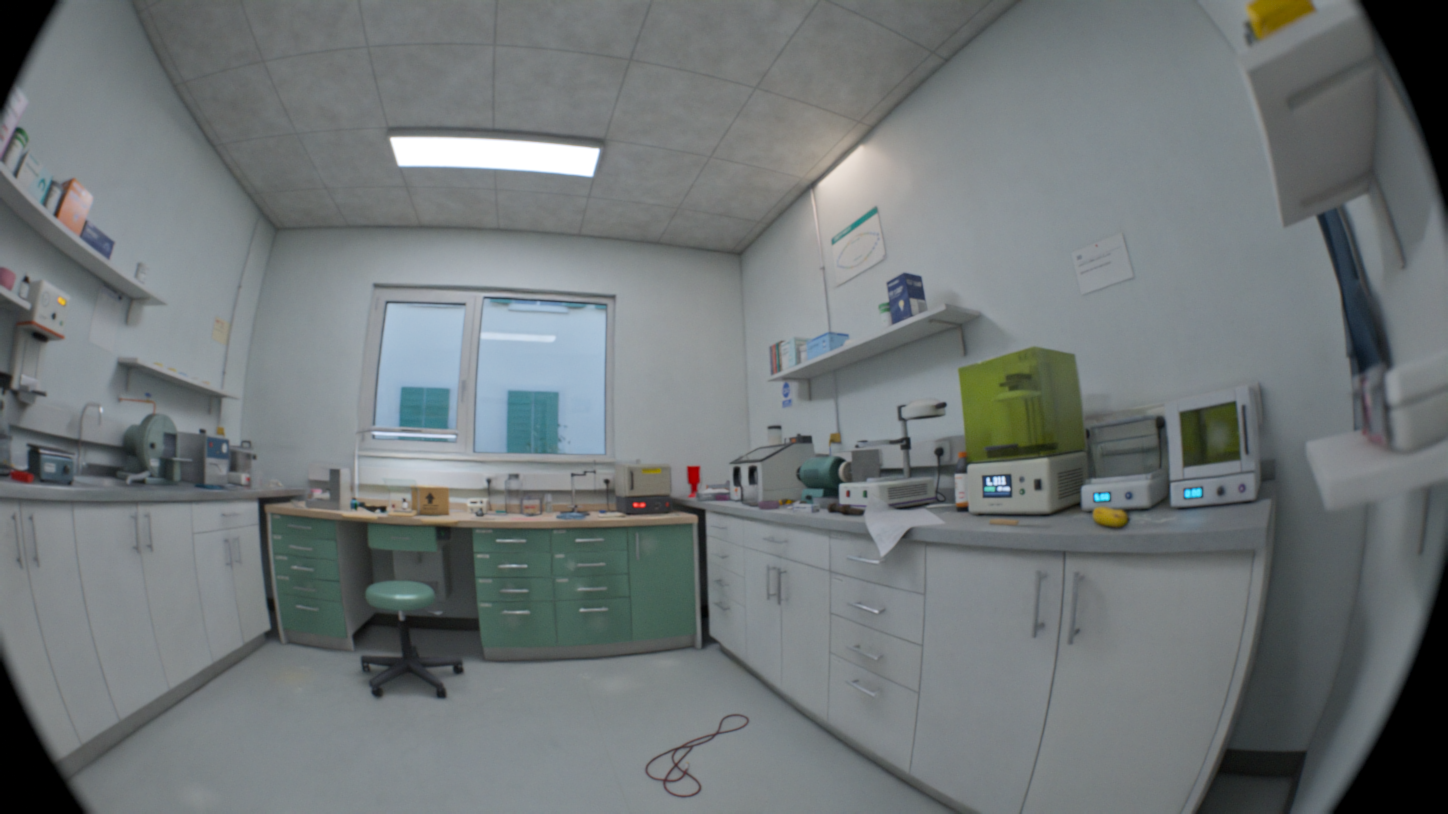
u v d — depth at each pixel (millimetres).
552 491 2955
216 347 1856
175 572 907
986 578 915
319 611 1775
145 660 541
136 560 674
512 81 1750
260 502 2158
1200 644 398
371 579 2362
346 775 837
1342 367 342
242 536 1508
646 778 1202
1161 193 871
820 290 2697
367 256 2727
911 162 1943
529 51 1588
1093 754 518
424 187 2449
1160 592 511
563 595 2308
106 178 600
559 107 1980
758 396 3413
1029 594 795
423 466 2676
